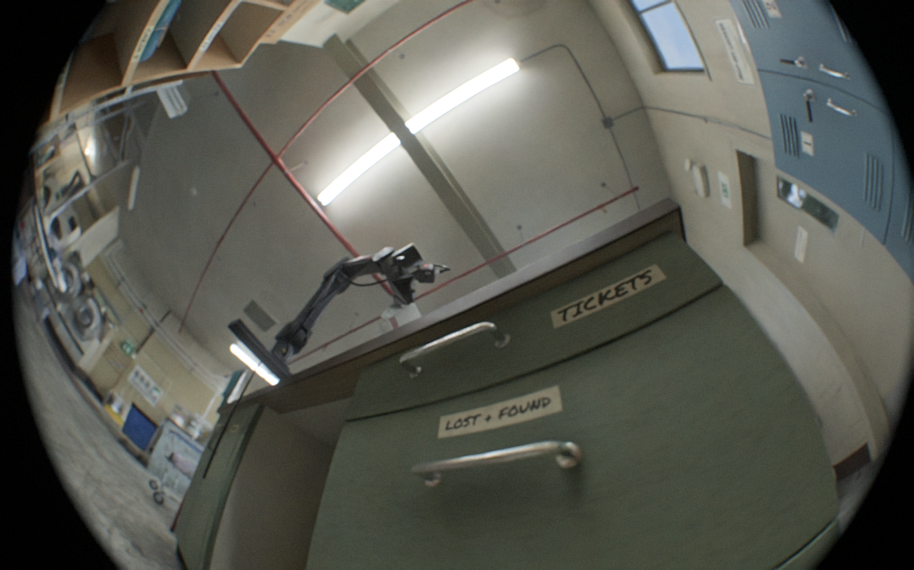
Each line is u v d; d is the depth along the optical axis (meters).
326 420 0.721
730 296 0.204
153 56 0.277
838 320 0.577
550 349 0.311
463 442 0.277
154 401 3.082
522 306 0.395
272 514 0.520
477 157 2.530
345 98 2.187
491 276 3.316
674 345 0.218
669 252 0.298
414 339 0.469
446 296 3.522
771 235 1.214
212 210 2.862
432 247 3.126
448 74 2.074
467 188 2.717
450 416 0.315
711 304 0.216
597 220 2.824
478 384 0.332
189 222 2.962
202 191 2.682
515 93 2.151
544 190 2.682
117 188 2.387
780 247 1.139
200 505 0.418
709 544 0.075
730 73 0.768
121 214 2.757
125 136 1.346
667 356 0.216
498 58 1.966
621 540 0.122
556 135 2.351
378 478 0.289
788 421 0.092
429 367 0.409
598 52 1.821
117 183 2.323
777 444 0.089
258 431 0.661
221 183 2.639
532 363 0.311
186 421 3.654
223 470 0.513
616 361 0.248
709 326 0.203
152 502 0.517
